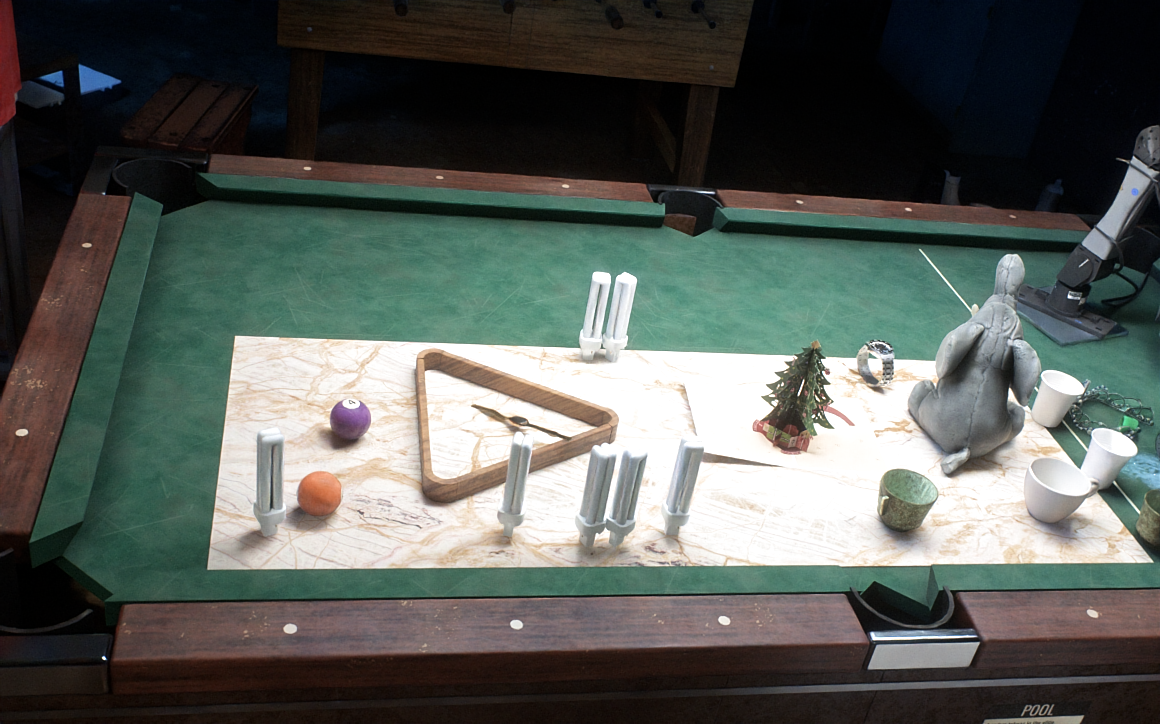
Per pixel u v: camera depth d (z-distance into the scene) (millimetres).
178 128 3178
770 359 2033
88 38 4801
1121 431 1997
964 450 1831
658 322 2081
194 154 2248
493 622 1367
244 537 1476
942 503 1764
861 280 2343
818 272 2342
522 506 1540
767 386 1821
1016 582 1577
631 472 1495
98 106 4277
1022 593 1558
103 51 4712
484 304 2040
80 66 4376
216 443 1621
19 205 2426
